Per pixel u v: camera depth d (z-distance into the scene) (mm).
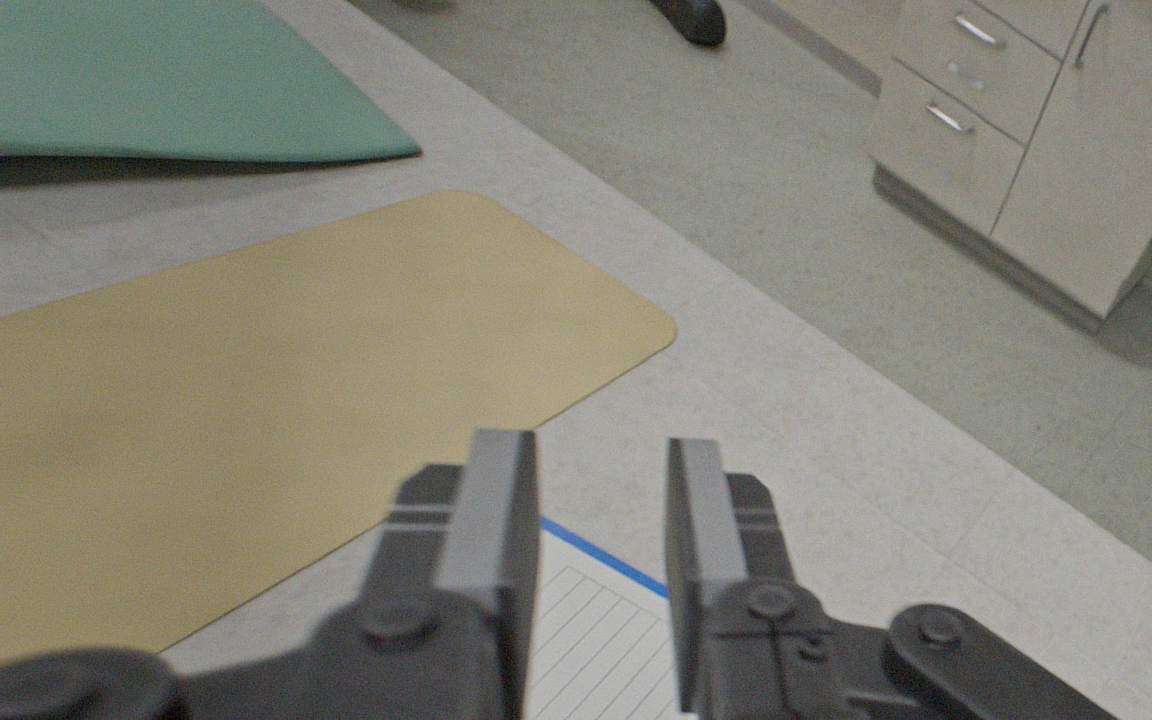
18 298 433
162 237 486
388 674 65
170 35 550
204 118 526
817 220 2163
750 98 2402
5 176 470
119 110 498
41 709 54
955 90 2032
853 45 2914
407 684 65
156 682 59
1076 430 2070
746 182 2136
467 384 507
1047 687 87
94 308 443
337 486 437
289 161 558
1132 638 612
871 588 542
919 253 2267
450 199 594
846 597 530
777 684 76
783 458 578
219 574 390
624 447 529
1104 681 576
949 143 2126
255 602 390
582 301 587
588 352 561
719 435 567
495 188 622
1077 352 2290
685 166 2070
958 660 87
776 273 1960
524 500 90
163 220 493
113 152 476
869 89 2751
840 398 637
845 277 2062
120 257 468
